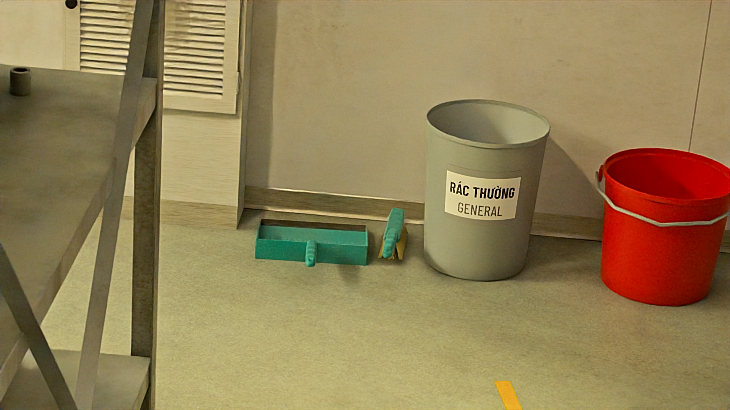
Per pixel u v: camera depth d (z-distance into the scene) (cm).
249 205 421.6
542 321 378.6
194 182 407.1
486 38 401.9
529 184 388.2
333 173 417.3
